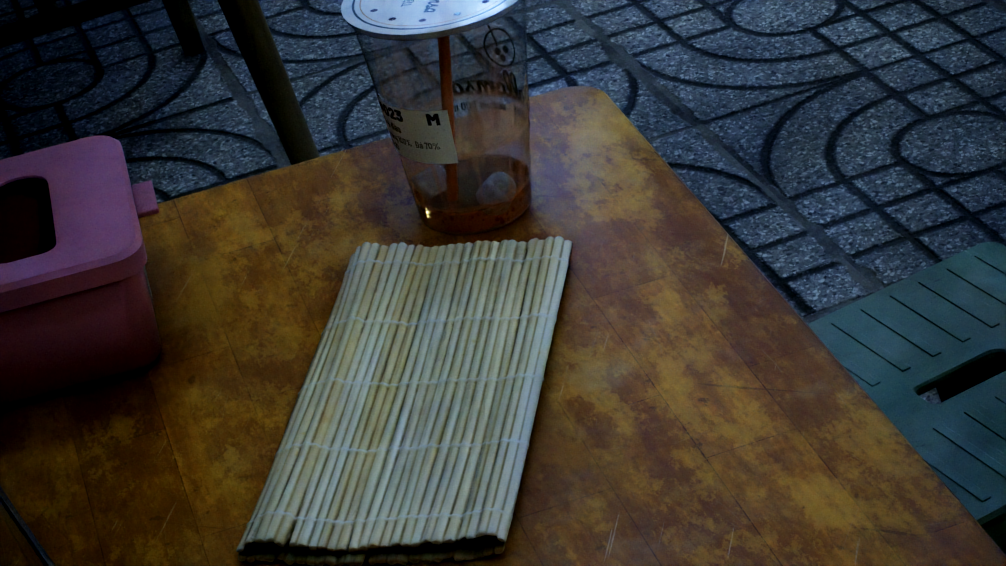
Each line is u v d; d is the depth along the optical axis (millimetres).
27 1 2918
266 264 1154
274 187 1228
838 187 2149
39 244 1176
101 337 1062
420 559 914
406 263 1109
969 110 2243
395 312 1074
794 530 896
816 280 2010
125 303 1056
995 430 1300
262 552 932
